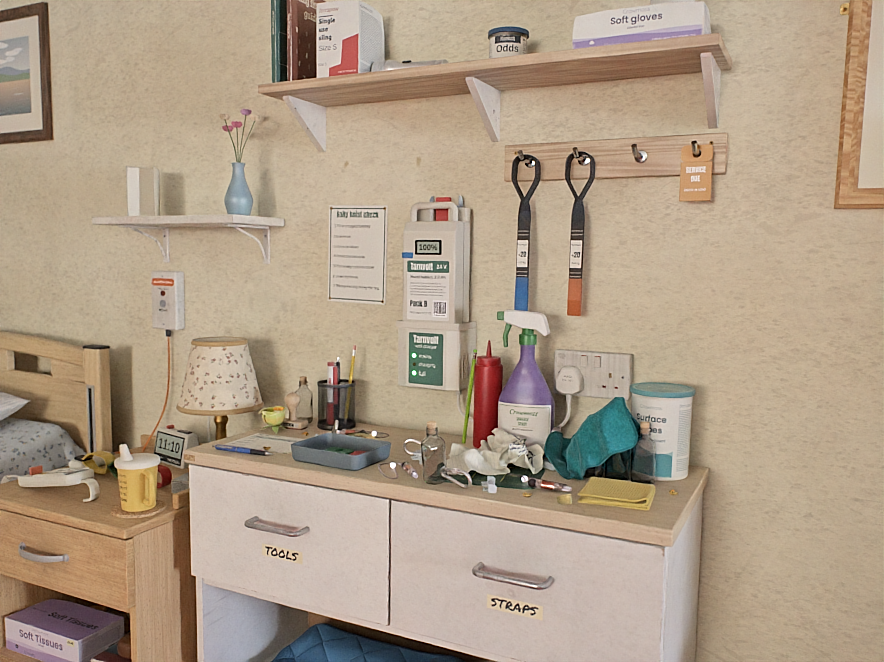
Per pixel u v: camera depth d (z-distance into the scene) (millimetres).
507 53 1372
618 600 1079
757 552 1352
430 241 1495
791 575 1330
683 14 1197
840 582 1296
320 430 1601
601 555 1084
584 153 1379
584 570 1097
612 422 1246
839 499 1286
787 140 1275
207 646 1482
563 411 1491
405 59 1579
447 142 1552
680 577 1172
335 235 1690
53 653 1566
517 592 1148
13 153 2152
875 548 1268
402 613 1243
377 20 1535
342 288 1693
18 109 2116
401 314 1635
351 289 1683
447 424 1607
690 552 1256
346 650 1568
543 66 1298
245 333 1831
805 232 1275
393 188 1617
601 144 1396
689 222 1356
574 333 1467
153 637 1449
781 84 1272
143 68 1905
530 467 1276
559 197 1458
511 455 1300
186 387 1645
